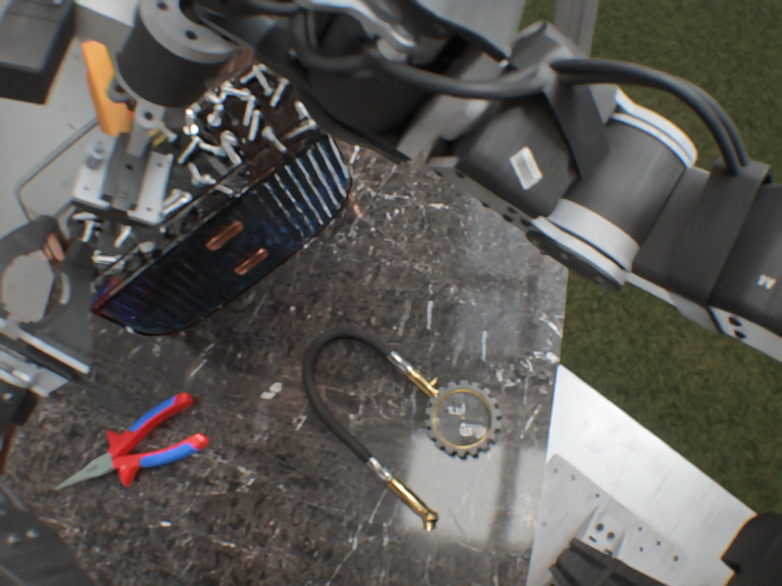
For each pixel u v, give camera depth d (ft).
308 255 2.097
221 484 1.880
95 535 1.890
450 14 0.659
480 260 1.980
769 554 0.604
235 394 1.974
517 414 1.796
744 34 5.064
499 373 1.847
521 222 0.884
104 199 0.908
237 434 1.927
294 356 1.982
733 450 3.944
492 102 0.803
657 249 0.868
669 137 0.852
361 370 1.927
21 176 2.037
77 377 1.176
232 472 1.887
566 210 0.888
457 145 0.873
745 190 0.712
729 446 3.959
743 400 4.043
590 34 1.727
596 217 0.863
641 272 0.881
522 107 0.761
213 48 0.840
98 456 1.985
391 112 0.847
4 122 1.884
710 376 4.148
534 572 2.534
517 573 1.642
